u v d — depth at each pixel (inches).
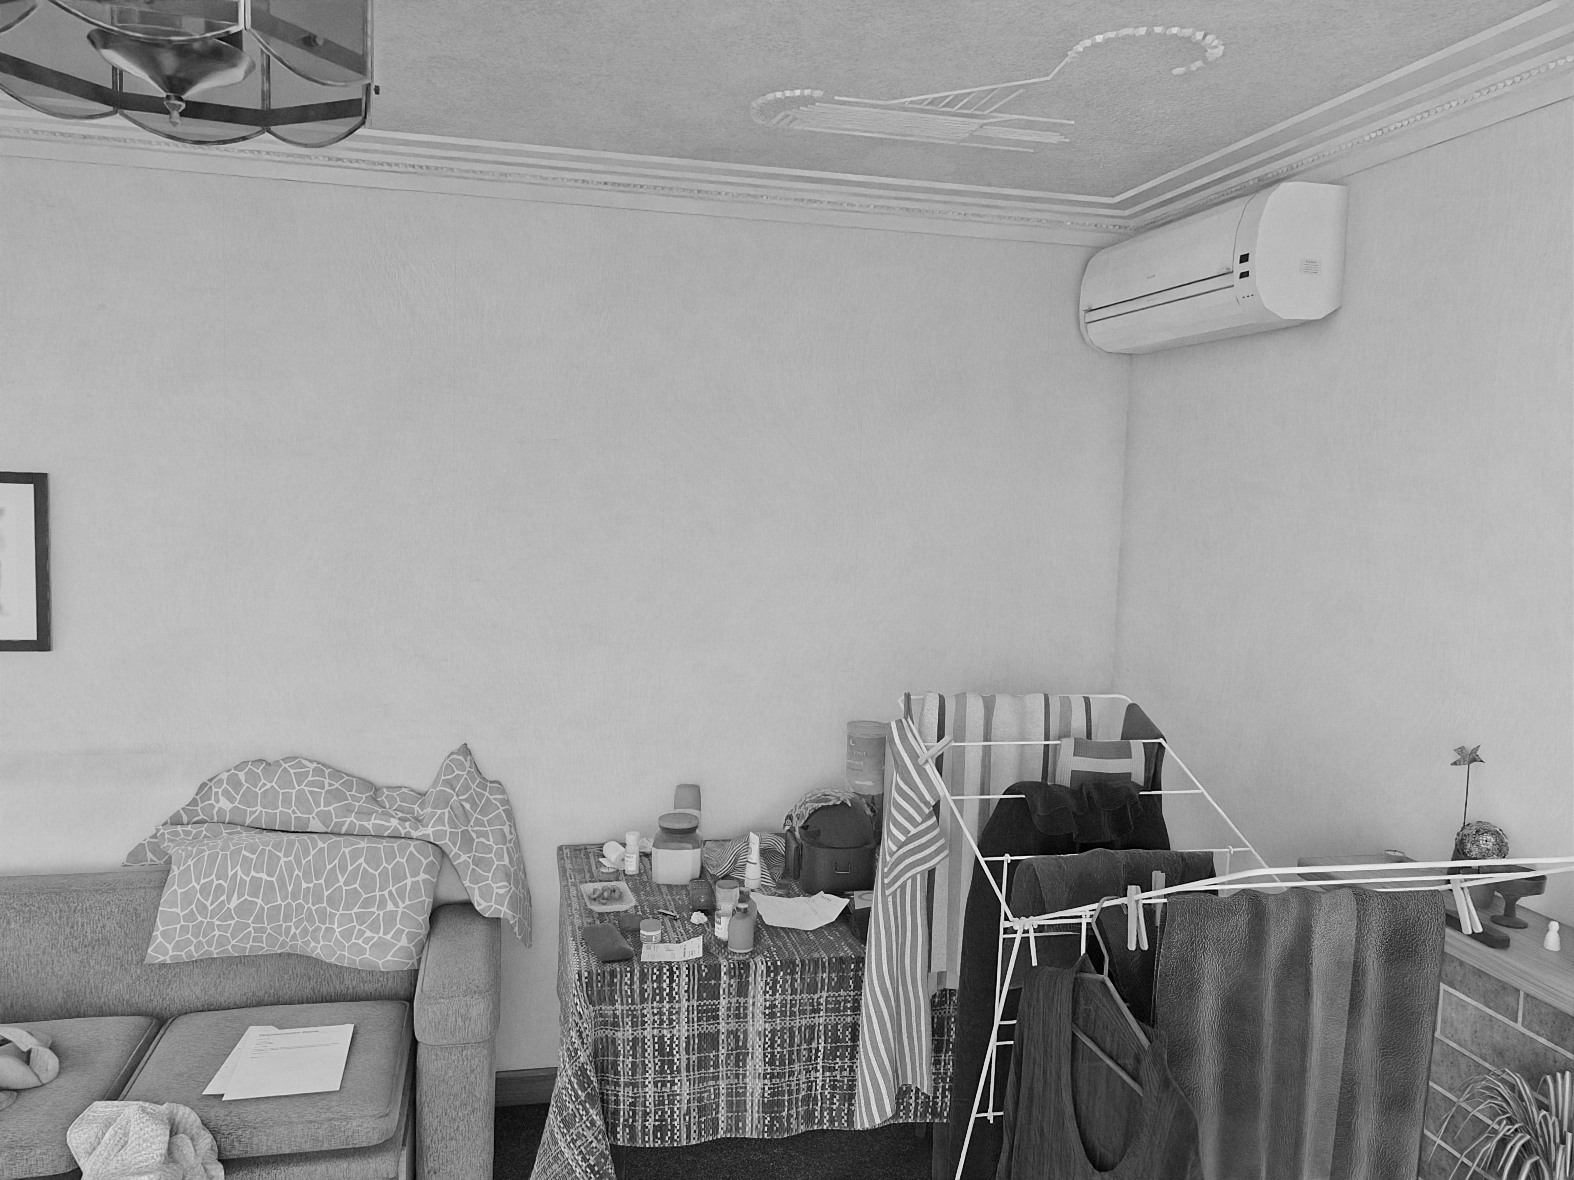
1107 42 84.78
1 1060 93.69
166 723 119.45
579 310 124.50
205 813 120.52
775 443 130.23
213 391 117.67
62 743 117.58
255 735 121.35
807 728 133.91
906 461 133.63
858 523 133.07
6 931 110.10
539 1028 130.35
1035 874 80.18
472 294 122.07
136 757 119.13
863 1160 121.57
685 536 129.01
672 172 121.91
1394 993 65.80
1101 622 140.55
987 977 86.41
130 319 115.54
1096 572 139.84
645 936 101.55
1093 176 120.90
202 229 116.19
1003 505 136.60
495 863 121.34
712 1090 99.10
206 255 116.47
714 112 103.83
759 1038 99.40
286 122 48.75
